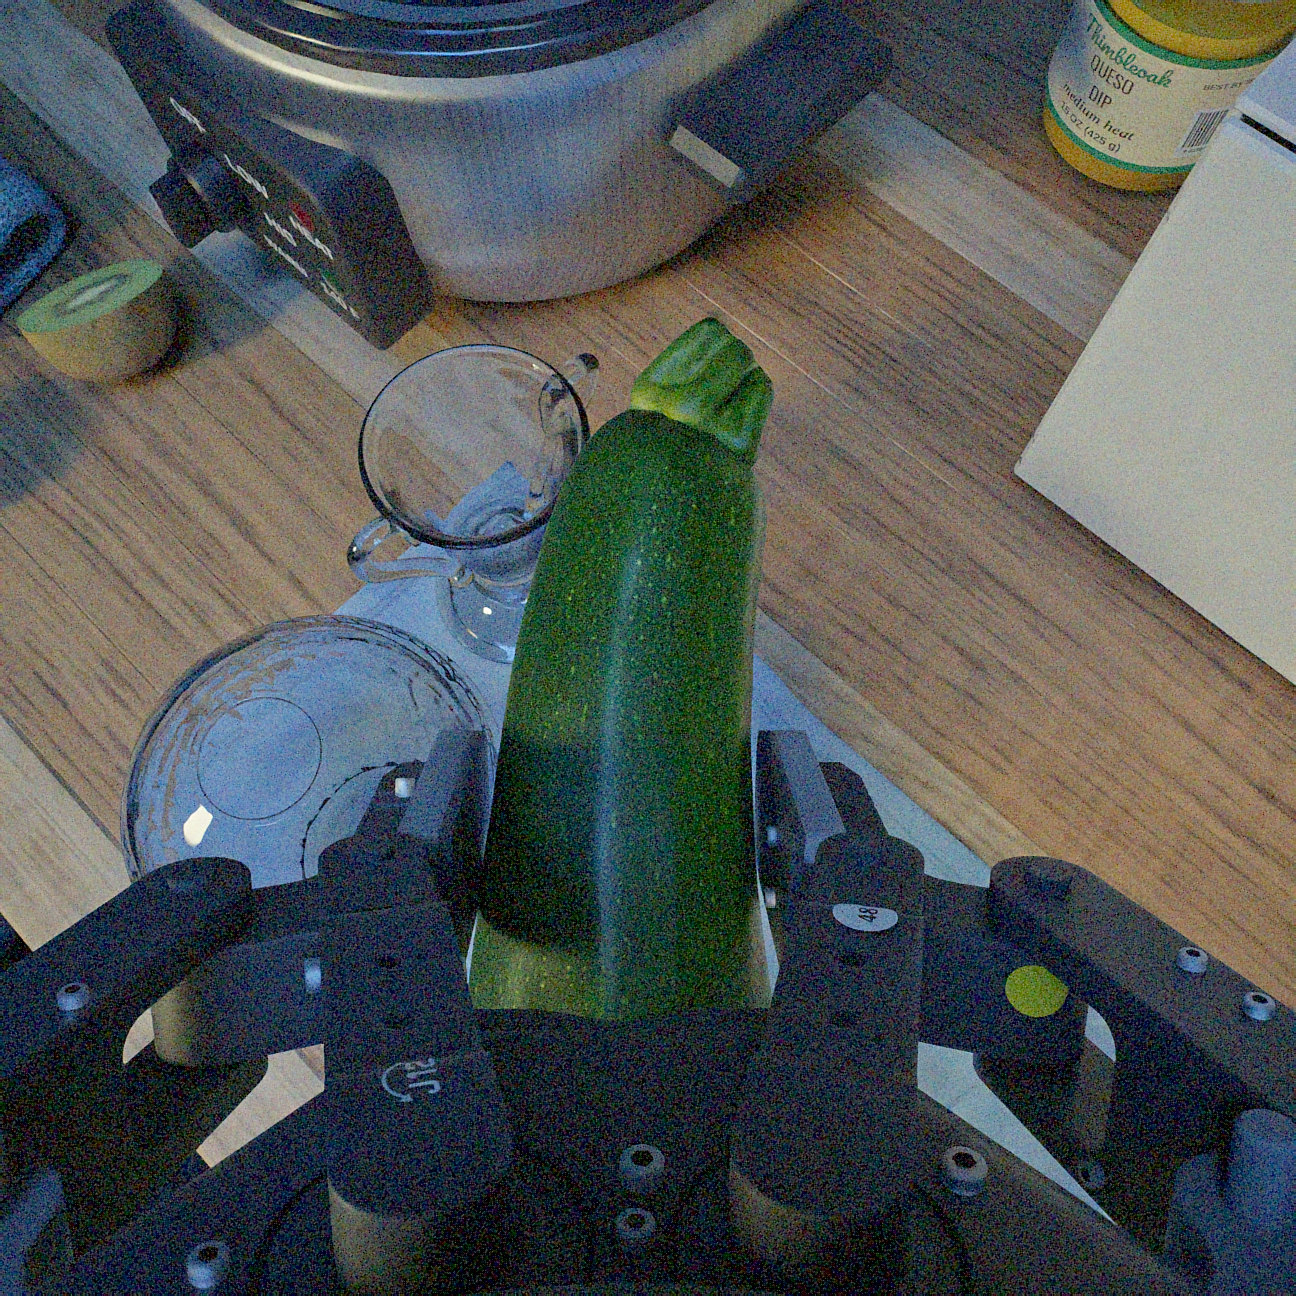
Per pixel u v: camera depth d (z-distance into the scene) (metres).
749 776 0.171
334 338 0.484
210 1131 0.122
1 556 0.453
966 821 0.407
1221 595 0.405
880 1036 0.092
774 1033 0.093
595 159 0.379
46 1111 0.099
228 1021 0.124
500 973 0.155
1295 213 0.278
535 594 0.173
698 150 0.373
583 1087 0.095
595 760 0.157
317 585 0.445
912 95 0.520
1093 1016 0.382
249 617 0.441
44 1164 0.096
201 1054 0.124
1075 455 0.408
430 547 0.448
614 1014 0.147
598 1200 0.084
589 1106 0.093
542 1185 0.085
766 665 0.414
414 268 0.427
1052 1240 0.080
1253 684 0.421
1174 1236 0.093
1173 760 0.412
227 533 0.454
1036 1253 0.079
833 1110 0.080
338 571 0.447
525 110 0.352
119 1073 0.108
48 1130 0.100
